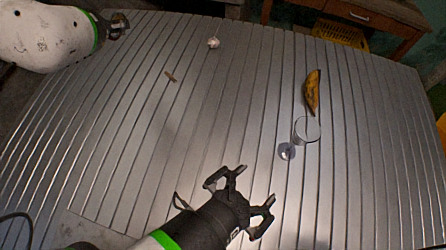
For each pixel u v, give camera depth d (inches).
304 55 32.21
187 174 22.29
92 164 22.22
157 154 23.26
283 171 22.78
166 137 24.34
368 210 20.55
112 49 31.76
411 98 29.14
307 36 34.81
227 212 10.67
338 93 28.62
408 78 31.50
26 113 25.24
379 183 22.10
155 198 21.28
